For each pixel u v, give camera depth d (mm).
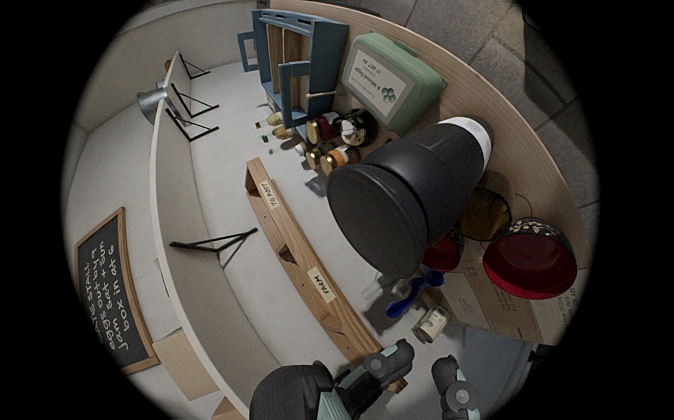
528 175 106
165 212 243
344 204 84
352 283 443
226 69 843
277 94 545
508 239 137
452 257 229
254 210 465
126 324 191
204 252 334
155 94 378
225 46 756
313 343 347
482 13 235
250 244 433
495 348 370
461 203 63
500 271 140
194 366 145
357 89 204
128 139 460
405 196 50
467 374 316
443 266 233
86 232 235
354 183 64
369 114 280
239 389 138
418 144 68
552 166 76
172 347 146
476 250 211
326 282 294
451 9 314
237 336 248
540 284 85
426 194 55
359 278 453
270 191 352
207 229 413
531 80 245
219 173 505
